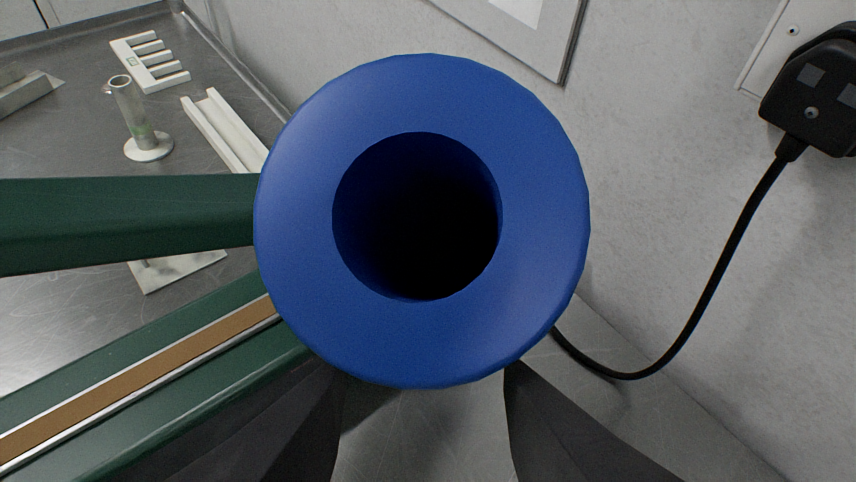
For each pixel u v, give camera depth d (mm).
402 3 543
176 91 781
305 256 107
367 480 372
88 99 759
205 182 279
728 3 299
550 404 98
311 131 109
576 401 418
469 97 107
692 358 442
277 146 110
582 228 102
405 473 376
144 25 895
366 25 617
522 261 103
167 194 259
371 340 104
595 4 366
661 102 359
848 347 332
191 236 257
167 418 317
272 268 107
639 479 76
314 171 108
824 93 231
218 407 329
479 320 103
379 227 157
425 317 104
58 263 221
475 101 107
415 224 216
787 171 314
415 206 188
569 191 103
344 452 384
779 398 391
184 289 561
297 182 109
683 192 377
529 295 102
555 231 103
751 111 315
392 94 109
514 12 423
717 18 307
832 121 233
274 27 841
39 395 323
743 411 424
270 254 108
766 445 421
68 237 217
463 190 161
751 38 297
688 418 413
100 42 855
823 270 323
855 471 367
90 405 314
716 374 429
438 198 187
